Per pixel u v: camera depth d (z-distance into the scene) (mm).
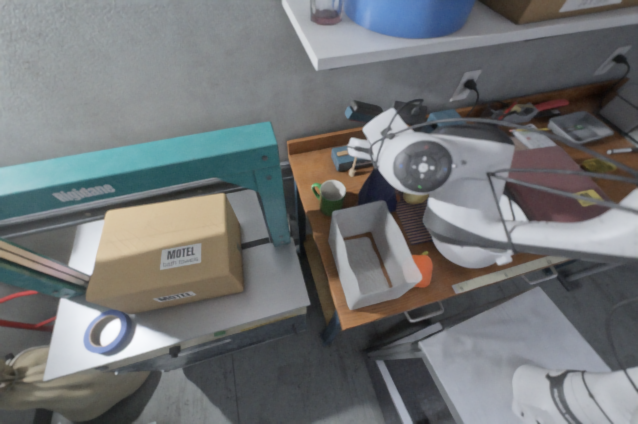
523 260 749
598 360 711
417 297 691
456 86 941
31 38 520
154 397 1297
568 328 754
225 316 754
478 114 1061
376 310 672
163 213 717
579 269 1675
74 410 1078
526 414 640
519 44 861
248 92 742
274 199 636
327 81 781
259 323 863
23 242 1005
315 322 1490
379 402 1291
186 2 539
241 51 647
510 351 721
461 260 673
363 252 758
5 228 895
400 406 1173
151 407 1276
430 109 1004
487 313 774
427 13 427
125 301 645
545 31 499
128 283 613
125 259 645
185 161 461
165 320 747
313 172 918
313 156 959
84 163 453
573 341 736
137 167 449
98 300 603
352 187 884
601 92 1169
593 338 1460
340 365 1378
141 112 706
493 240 352
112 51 575
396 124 446
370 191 711
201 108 744
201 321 746
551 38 876
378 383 1333
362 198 730
